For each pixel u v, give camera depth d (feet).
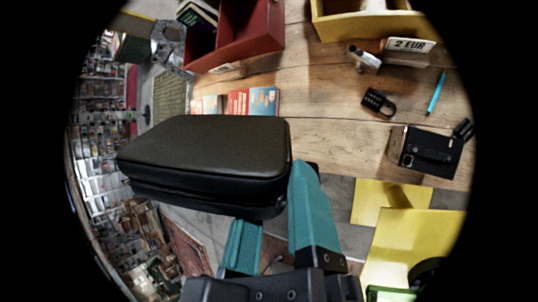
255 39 1.189
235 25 1.604
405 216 1.073
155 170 0.326
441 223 0.870
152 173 0.329
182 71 4.299
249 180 0.315
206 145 0.388
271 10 1.077
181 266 13.331
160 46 3.059
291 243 0.220
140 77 10.815
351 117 1.205
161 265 13.246
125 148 0.378
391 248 1.156
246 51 1.439
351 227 3.642
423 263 0.924
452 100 0.711
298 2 1.199
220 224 6.724
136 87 11.742
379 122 1.088
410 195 2.720
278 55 1.442
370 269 1.287
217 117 0.548
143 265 18.785
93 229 12.001
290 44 1.353
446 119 0.767
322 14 1.042
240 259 0.330
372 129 1.127
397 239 1.121
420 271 0.884
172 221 10.663
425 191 2.509
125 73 14.491
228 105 1.773
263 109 1.535
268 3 1.022
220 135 0.429
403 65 0.880
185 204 0.390
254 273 0.321
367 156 1.182
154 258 21.046
